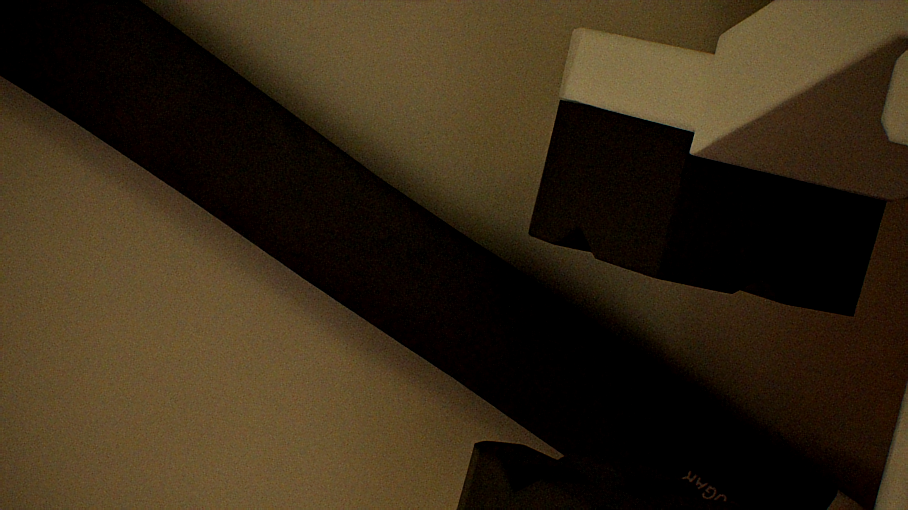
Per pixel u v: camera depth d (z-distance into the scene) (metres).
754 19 0.139
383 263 0.177
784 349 0.193
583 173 0.151
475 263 0.179
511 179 0.183
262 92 0.174
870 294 0.192
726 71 0.141
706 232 0.145
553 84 0.180
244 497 0.191
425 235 0.178
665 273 0.144
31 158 0.177
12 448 0.186
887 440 0.197
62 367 0.184
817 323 0.192
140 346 0.184
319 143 0.175
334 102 0.179
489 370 0.182
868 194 0.151
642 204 0.146
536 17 0.178
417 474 0.193
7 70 0.168
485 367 0.182
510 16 0.178
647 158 0.146
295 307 0.185
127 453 0.188
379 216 0.176
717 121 0.141
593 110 0.151
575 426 0.185
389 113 0.179
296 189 0.174
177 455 0.189
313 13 0.175
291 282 0.184
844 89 0.134
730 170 0.145
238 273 0.183
